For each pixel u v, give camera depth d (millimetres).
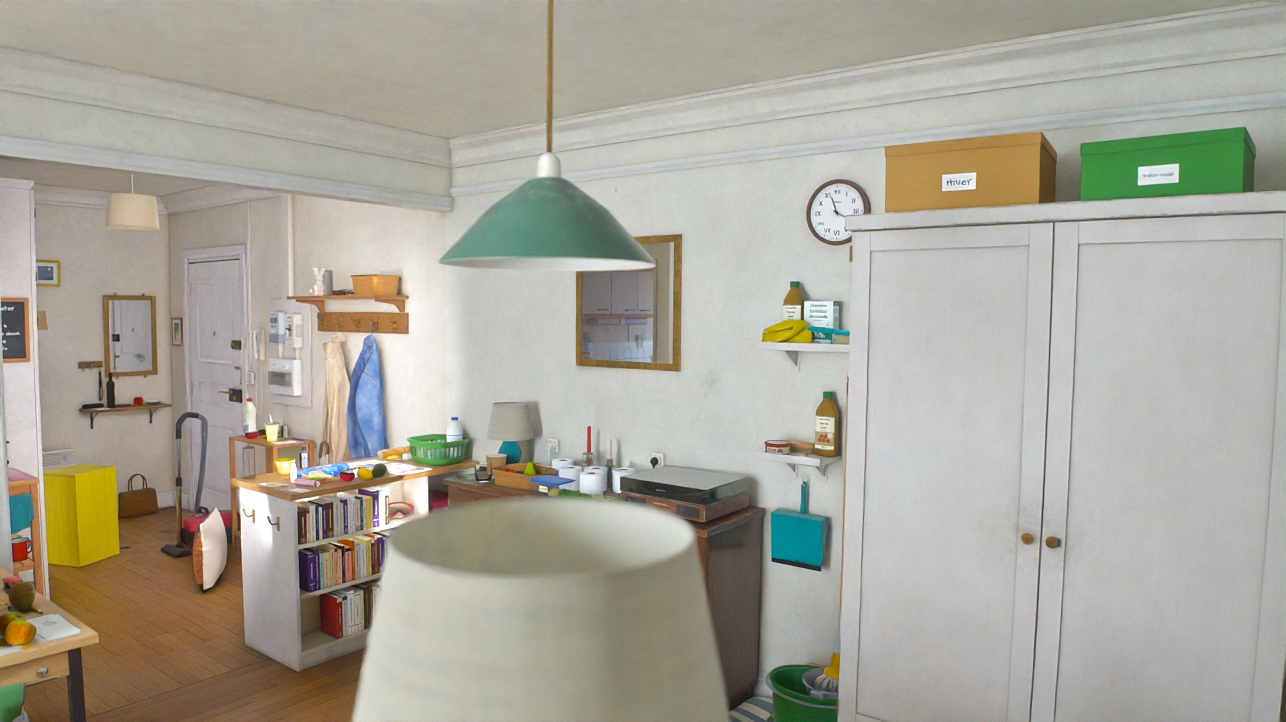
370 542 4084
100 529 5375
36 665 2230
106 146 3205
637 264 1551
